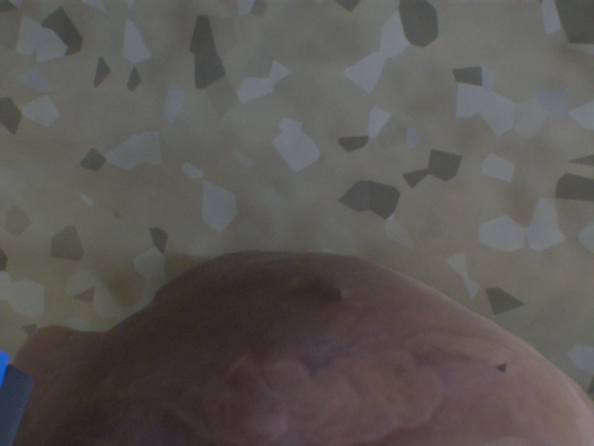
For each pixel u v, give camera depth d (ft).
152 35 0.327
